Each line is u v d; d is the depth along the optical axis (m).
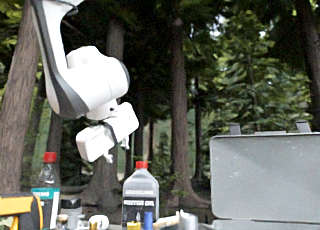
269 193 0.606
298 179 0.607
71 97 0.419
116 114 0.650
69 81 0.423
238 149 0.687
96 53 0.519
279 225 0.551
